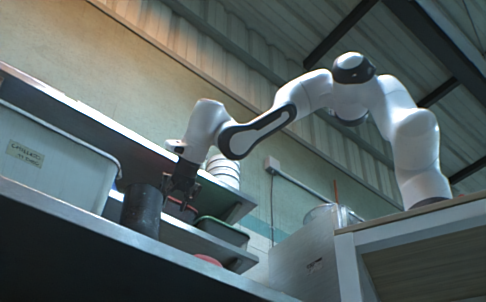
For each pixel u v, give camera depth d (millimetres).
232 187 1963
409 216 891
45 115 1618
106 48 2210
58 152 986
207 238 1751
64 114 1613
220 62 2868
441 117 3956
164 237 1741
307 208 2776
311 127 3324
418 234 881
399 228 890
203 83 2598
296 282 1989
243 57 3020
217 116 1364
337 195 2984
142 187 1129
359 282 878
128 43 2325
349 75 1290
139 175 1873
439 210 869
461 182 4692
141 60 2338
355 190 3253
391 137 1182
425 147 1123
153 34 2550
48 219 886
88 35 2167
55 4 2109
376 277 1092
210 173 2071
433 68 3556
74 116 1620
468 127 4082
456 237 948
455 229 865
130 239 965
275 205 2583
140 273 1056
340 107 1388
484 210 829
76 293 1145
